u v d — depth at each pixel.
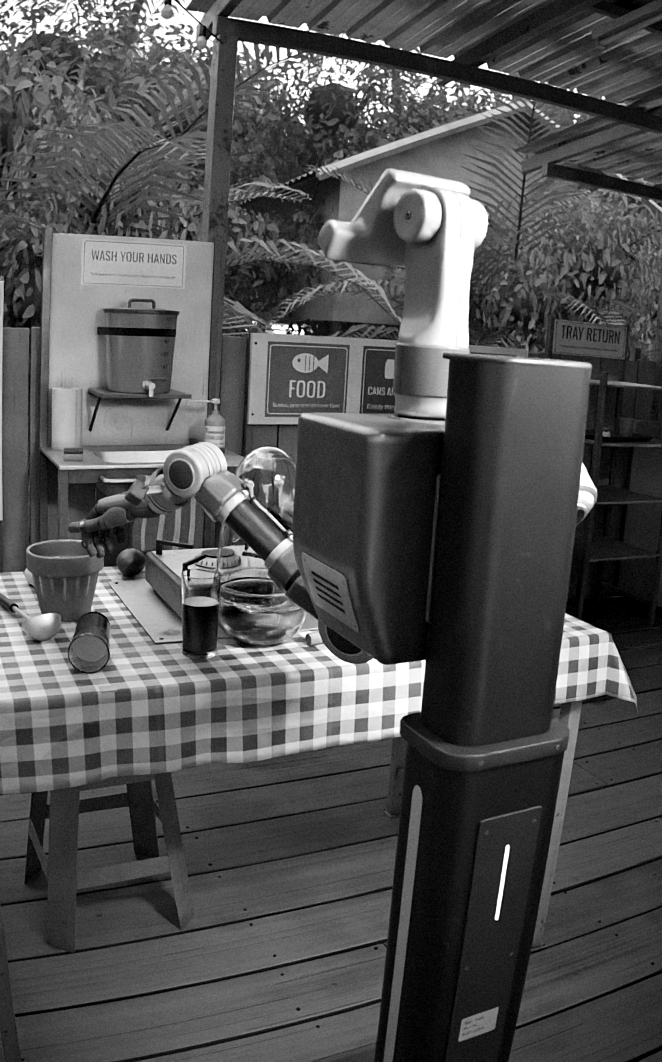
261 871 2.155
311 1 3.405
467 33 3.695
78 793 1.762
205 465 1.268
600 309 10.861
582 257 11.038
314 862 2.209
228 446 3.681
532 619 0.796
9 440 3.308
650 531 4.437
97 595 1.799
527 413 0.745
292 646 1.574
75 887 1.775
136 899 2.002
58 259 3.170
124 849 2.207
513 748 0.801
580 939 1.922
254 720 1.427
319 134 19.440
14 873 2.053
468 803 0.795
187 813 2.409
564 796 1.810
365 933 1.933
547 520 0.779
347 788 2.604
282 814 2.438
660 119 4.217
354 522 0.818
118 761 1.348
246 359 3.632
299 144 19.617
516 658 0.797
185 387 3.478
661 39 3.579
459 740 0.800
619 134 4.620
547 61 3.969
